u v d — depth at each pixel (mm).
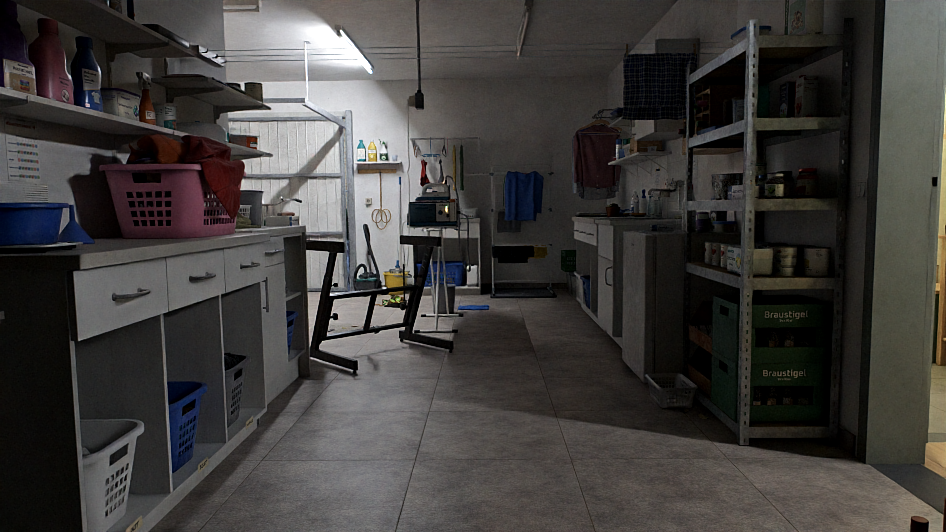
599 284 5060
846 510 2117
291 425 3023
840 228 2641
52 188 2269
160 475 2077
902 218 2401
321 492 2302
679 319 3482
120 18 2262
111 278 1729
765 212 3379
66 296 1575
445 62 6835
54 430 1605
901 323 2435
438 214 4921
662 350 3498
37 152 2192
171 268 2059
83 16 2233
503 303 6791
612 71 7380
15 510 1625
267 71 7165
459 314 5988
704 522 2050
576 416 3102
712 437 2798
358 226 7878
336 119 7171
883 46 2347
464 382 3732
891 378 2454
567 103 7705
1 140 2032
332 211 7851
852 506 2145
